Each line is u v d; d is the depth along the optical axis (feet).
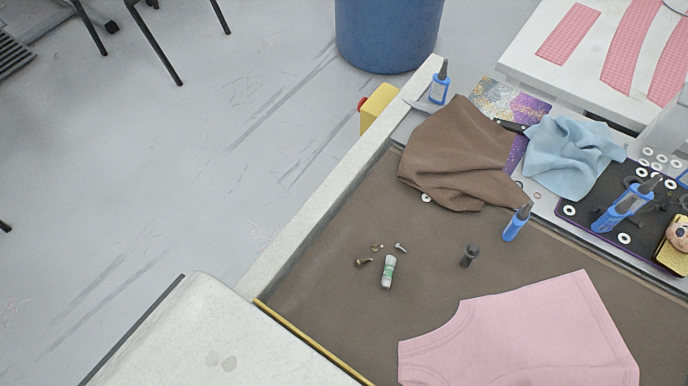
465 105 2.898
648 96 3.359
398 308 2.366
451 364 2.210
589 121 2.976
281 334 1.531
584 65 3.543
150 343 1.535
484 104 3.070
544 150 2.812
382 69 6.976
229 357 1.495
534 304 2.359
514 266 2.478
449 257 2.510
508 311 2.341
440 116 2.877
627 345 2.254
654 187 2.542
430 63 3.245
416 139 2.867
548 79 3.471
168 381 1.458
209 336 1.531
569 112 3.033
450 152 2.771
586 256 2.503
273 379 1.457
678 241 2.410
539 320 2.315
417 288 2.420
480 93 3.123
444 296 2.396
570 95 3.415
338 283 2.441
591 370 2.153
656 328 2.295
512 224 2.411
